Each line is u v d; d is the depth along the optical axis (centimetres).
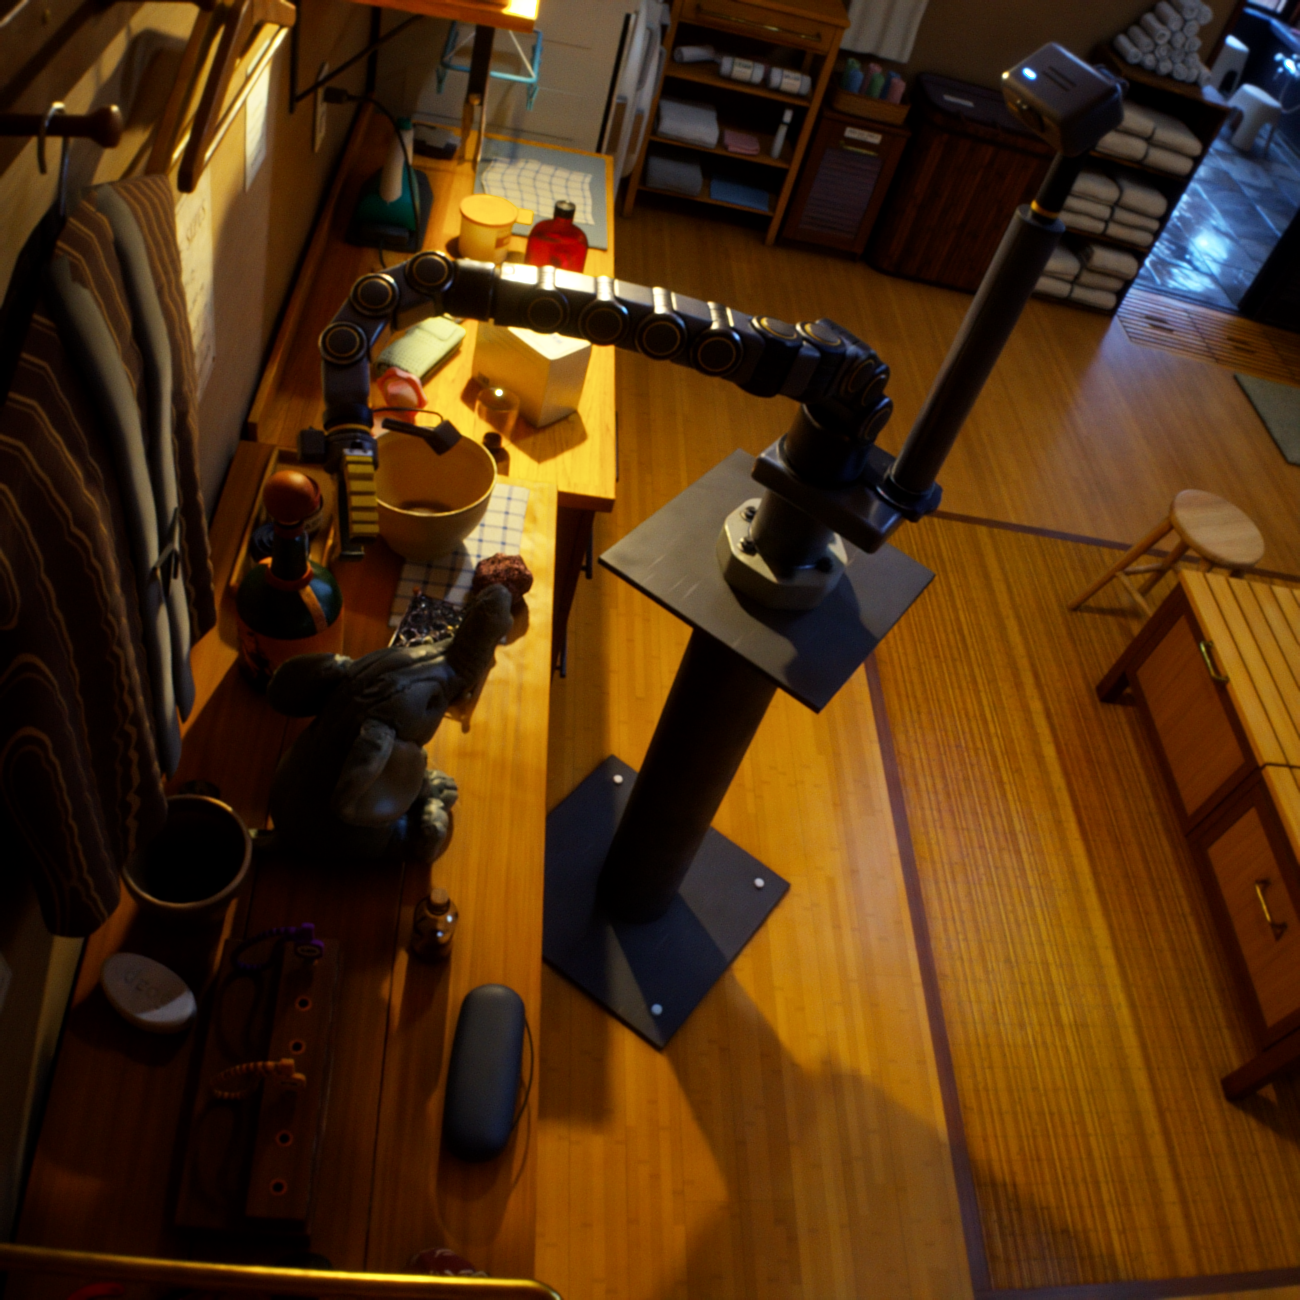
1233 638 244.2
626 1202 180.1
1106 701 283.9
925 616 288.2
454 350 172.0
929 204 379.5
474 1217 91.1
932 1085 206.2
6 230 63.1
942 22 364.0
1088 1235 193.4
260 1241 84.7
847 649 144.8
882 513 134.2
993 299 115.9
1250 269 500.5
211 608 95.4
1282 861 212.6
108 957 94.1
